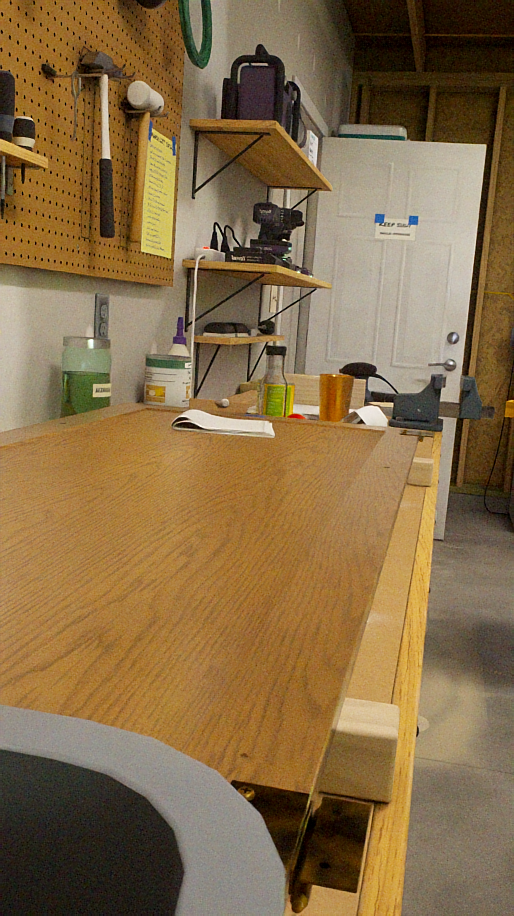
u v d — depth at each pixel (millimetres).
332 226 4395
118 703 411
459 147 4256
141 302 2093
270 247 2606
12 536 682
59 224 1569
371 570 641
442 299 4383
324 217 4393
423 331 4418
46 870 175
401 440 1358
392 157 4304
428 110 5134
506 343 5376
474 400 1982
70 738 181
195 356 2587
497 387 5428
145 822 162
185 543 697
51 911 175
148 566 629
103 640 486
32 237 1475
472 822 2007
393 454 1209
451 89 5168
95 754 175
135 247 1949
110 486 892
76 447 1112
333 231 4398
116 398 1998
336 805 327
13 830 177
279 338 3214
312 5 3776
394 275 4395
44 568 607
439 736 2412
